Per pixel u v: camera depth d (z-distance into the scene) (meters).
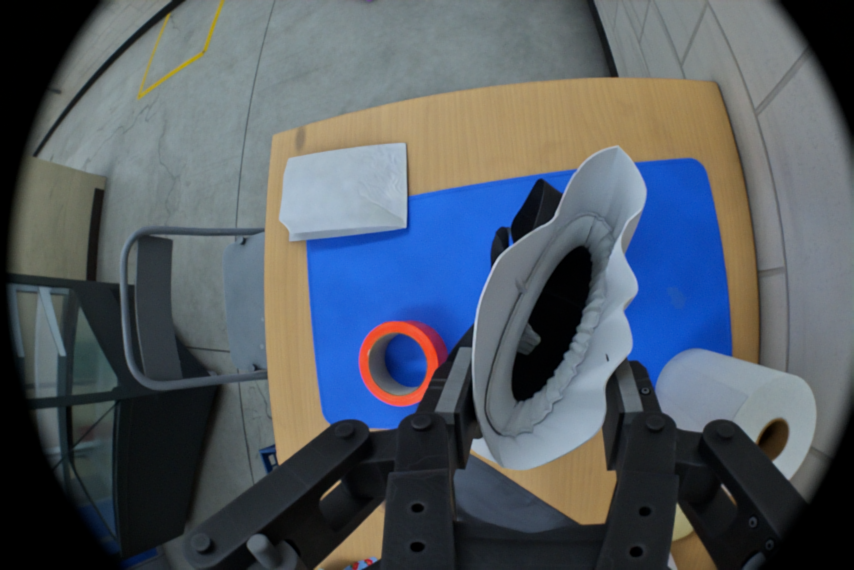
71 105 2.732
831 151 0.205
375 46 1.450
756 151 0.369
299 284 0.587
